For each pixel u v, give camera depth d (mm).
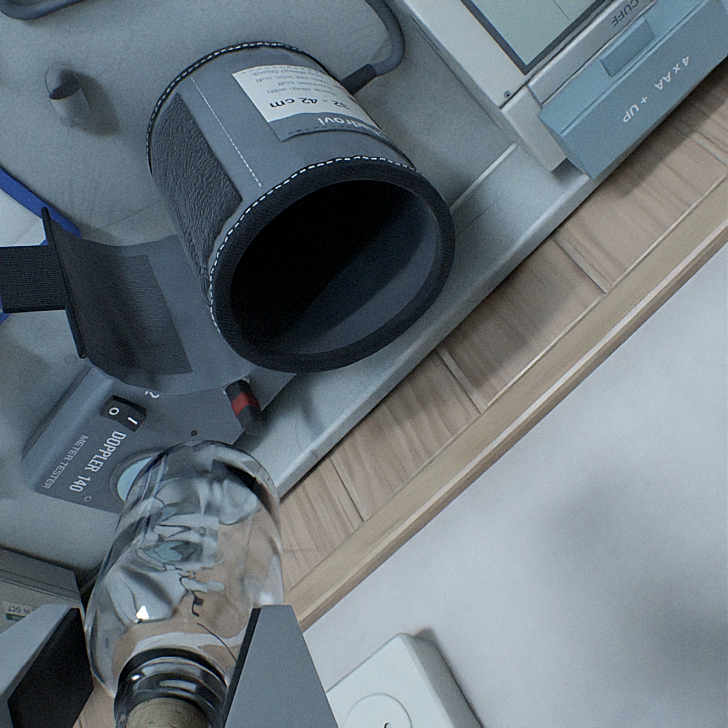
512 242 510
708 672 379
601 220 501
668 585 408
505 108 436
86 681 159
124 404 494
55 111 405
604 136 439
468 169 534
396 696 444
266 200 331
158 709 133
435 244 388
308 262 449
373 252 430
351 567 521
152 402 508
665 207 476
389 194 421
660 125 497
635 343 469
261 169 344
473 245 529
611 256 488
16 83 387
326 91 390
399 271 414
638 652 405
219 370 397
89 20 382
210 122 378
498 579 469
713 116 476
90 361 354
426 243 396
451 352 537
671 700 385
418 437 530
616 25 426
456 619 476
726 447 415
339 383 558
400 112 487
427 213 380
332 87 402
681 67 428
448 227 374
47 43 381
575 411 478
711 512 408
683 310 457
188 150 380
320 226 462
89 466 521
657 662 397
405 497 515
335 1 426
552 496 467
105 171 437
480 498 496
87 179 436
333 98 385
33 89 393
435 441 521
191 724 133
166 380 387
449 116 502
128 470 529
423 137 505
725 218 446
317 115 364
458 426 514
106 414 493
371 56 455
